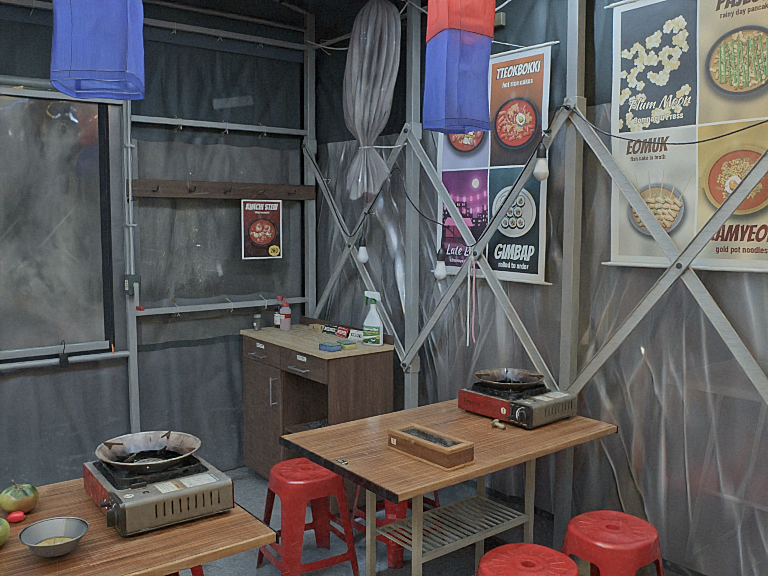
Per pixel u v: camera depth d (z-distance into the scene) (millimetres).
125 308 3603
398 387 4184
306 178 4190
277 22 3973
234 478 4001
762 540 3194
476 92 2224
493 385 2638
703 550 3048
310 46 4108
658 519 3448
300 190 4129
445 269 3190
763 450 3584
